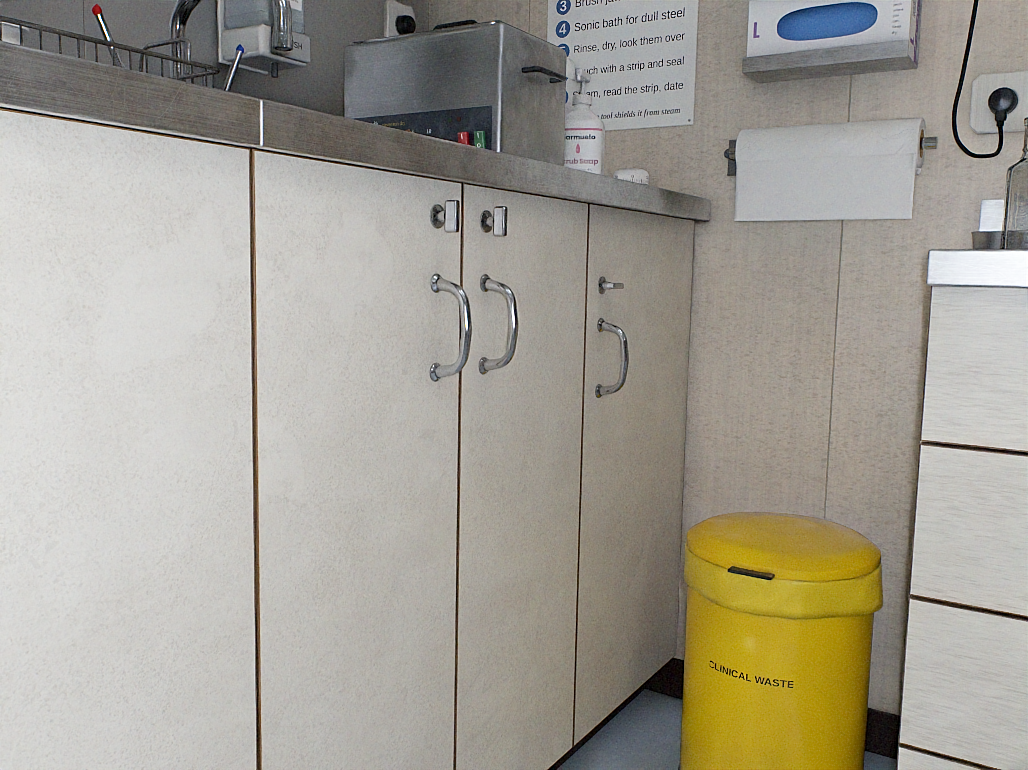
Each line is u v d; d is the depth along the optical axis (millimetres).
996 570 965
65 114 587
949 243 1388
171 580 716
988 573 969
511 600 1162
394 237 913
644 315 1443
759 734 1247
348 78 1413
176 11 1211
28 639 621
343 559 885
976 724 988
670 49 1593
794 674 1227
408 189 925
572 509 1285
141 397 681
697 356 1618
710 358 1605
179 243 698
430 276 967
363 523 906
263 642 805
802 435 1531
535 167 1077
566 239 1210
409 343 946
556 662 1280
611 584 1416
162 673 716
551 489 1229
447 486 1023
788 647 1224
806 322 1512
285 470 811
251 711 799
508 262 1094
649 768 1448
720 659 1273
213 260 727
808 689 1229
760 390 1563
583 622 1343
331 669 883
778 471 1558
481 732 1125
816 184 1396
